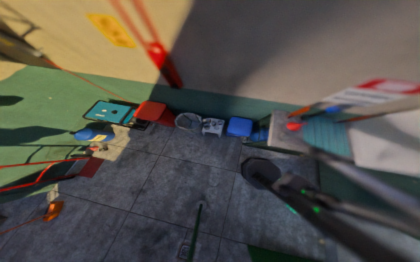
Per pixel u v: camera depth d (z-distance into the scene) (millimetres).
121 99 1410
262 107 829
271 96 656
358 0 230
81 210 1202
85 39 494
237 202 1222
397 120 542
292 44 342
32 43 601
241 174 1270
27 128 990
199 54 451
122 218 1168
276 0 254
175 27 361
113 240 1093
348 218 1152
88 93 1329
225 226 1133
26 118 967
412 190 722
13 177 1003
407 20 245
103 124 1618
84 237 1104
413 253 1035
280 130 740
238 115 1126
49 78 1016
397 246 1056
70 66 782
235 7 281
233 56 429
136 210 1198
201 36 374
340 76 423
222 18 310
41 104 1021
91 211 1197
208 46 407
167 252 1052
